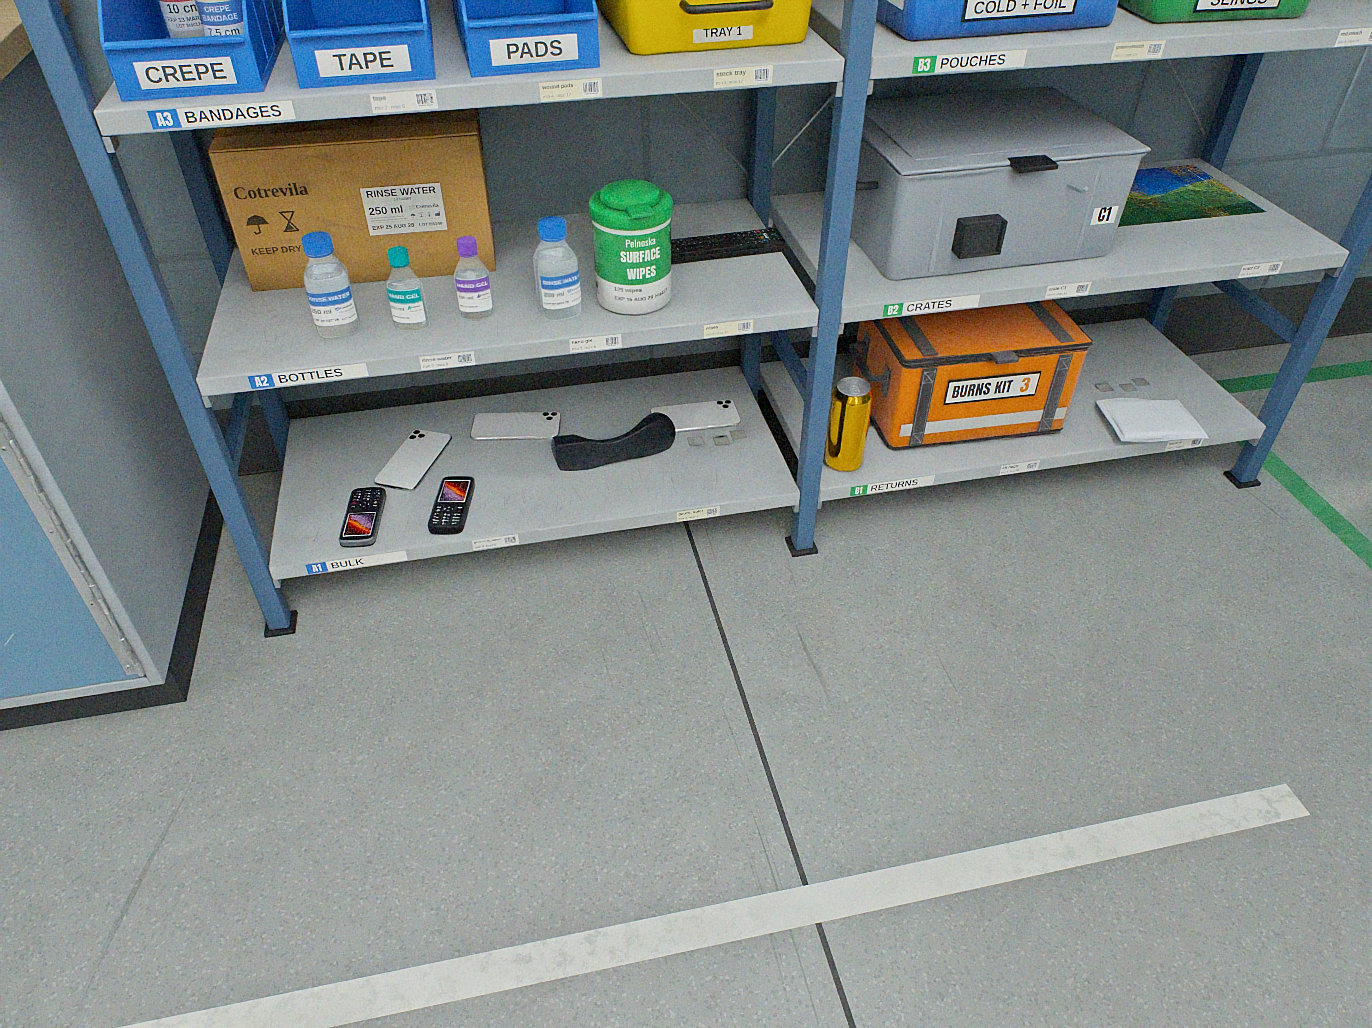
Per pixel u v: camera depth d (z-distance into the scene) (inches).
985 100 60.78
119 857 50.09
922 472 65.15
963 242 55.17
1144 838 50.87
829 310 54.92
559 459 64.47
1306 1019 44.03
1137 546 67.74
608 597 64.08
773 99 61.20
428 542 60.00
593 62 44.75
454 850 50.42
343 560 59.16
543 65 44.24
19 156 45.12
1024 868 49.62
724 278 57.60
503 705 57.45
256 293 56.30
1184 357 75.95
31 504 44.66
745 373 74.29
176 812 52.07
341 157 52.42
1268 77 70.28
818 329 55.69
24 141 45.84
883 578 65.40
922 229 55.29
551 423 68.82
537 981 45.38
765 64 45.49
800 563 66.49
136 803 52.48
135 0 44.58
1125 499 71.55
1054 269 58.47
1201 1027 43.79
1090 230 58.01
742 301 55.53
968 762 54.44
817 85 63.75
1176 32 49.40
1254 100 71.25
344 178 53.14
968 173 53.41
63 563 47.10
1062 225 57.31
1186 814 51.92
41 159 47.40
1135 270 58.39
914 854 50.24
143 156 57.87
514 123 61.24
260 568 58.12
